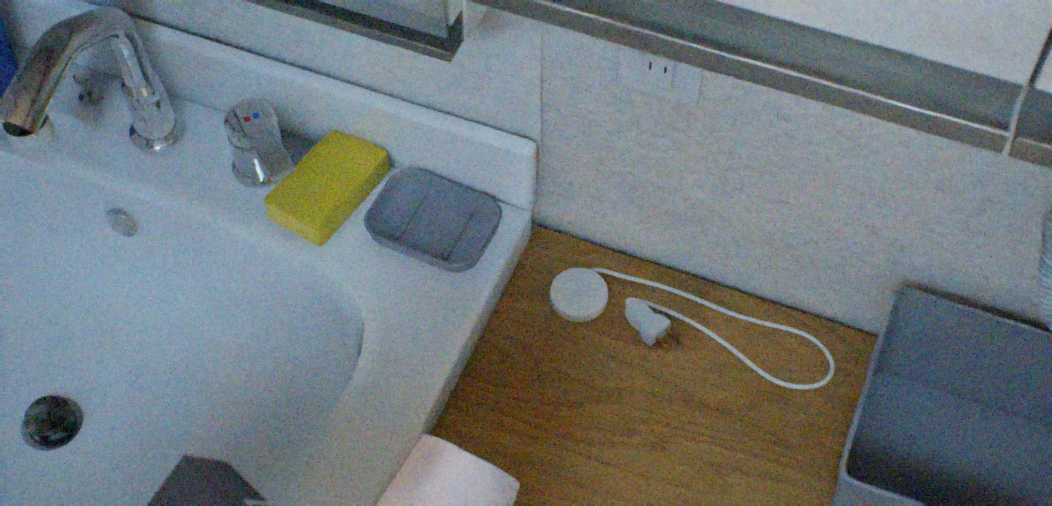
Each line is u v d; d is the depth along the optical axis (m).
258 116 1.217
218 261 1.289
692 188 1.172
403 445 1.107
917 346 1.144
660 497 1.122
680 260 1.259
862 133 1.041
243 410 1.300
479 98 1.185
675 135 1.128
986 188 1.034
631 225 1.247
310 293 1.253
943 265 1.121
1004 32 0.615
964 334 1.110
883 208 1.096
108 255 1.355
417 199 1.254
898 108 0.651
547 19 0.699
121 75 1.237
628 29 0.682
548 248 1.274
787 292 1.232
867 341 1.211
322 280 1.225
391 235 1.230
